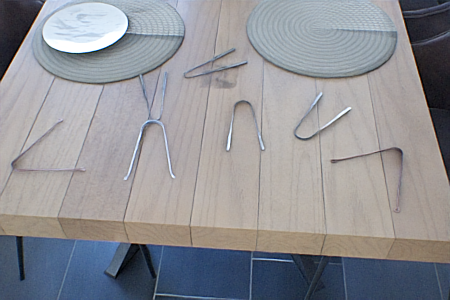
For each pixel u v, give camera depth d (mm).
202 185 941
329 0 1350
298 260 1642
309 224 884
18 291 1607
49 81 1139
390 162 977
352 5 1334
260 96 1104
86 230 921
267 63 1180
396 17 1303
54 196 926
